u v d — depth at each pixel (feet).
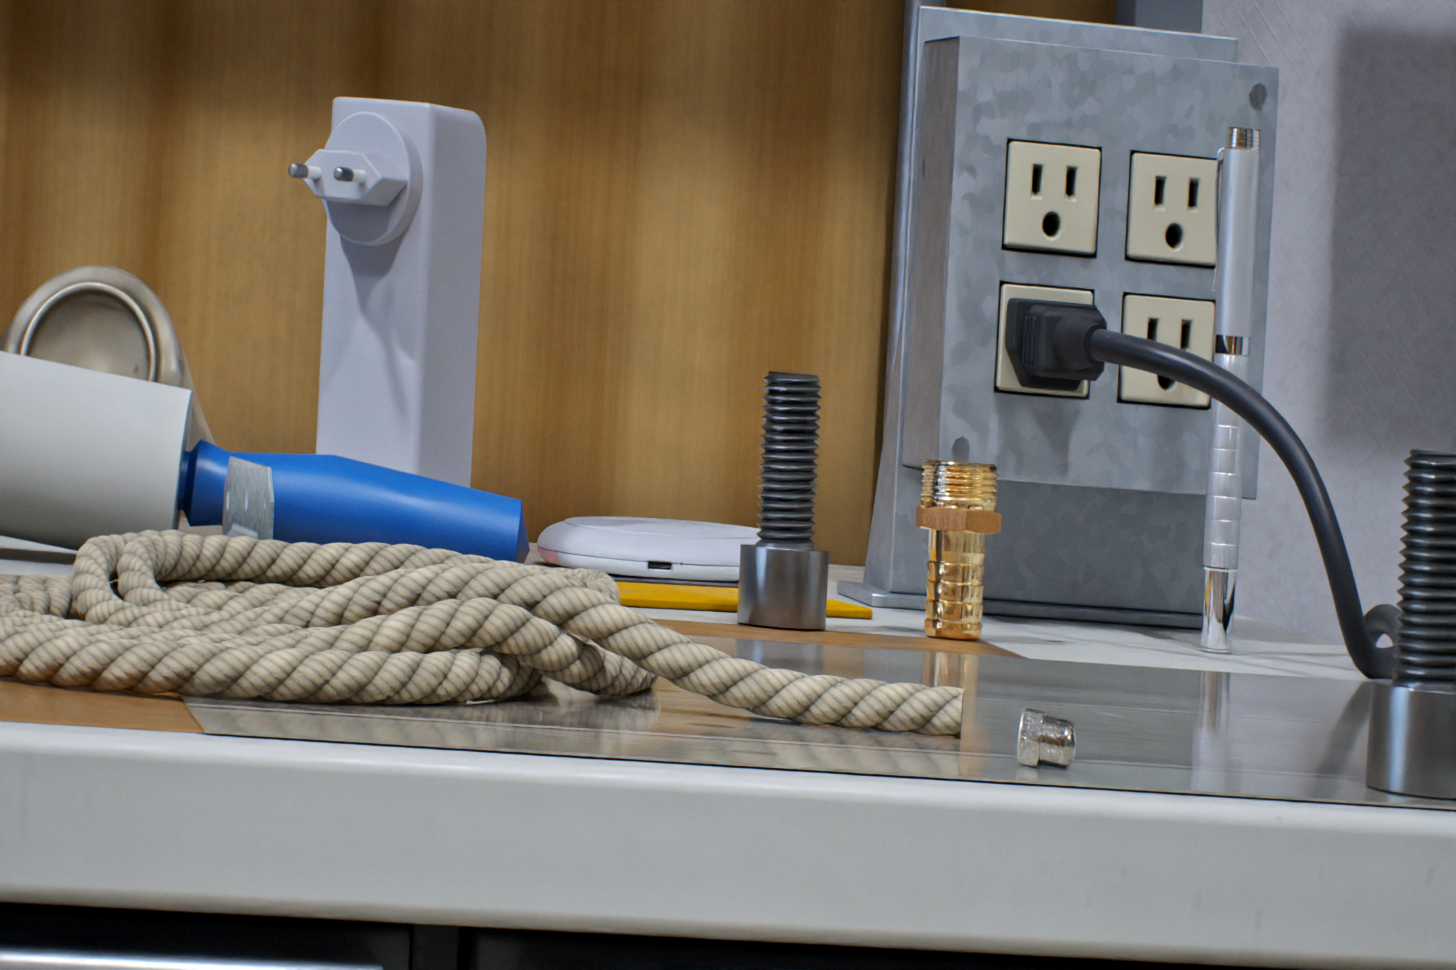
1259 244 4.884
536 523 5.685
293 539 4.573
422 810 3.080
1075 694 3.993
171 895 3.044
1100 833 3.193
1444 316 6.058
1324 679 4.424
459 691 3.397
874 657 4.213
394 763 3.077
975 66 4.803
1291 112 5.997
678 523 5.275
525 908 3.100
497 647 3.442
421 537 4.571
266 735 3.093
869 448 5.781
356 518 4.561
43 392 4.523
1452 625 3.358
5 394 4.514
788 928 3.144
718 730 3.389
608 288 5.694
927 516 4.559
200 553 3.882
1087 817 3.190
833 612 4.740
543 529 5.688
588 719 3.387
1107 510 5.035
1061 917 3.189
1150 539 5.048
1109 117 4.839
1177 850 3.206
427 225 4.936
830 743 3.364
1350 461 6.036
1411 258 6.044
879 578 5.044
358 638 3.367
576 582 3.710
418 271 4.936
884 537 5.029
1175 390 4.862
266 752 3.058
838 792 3.149
